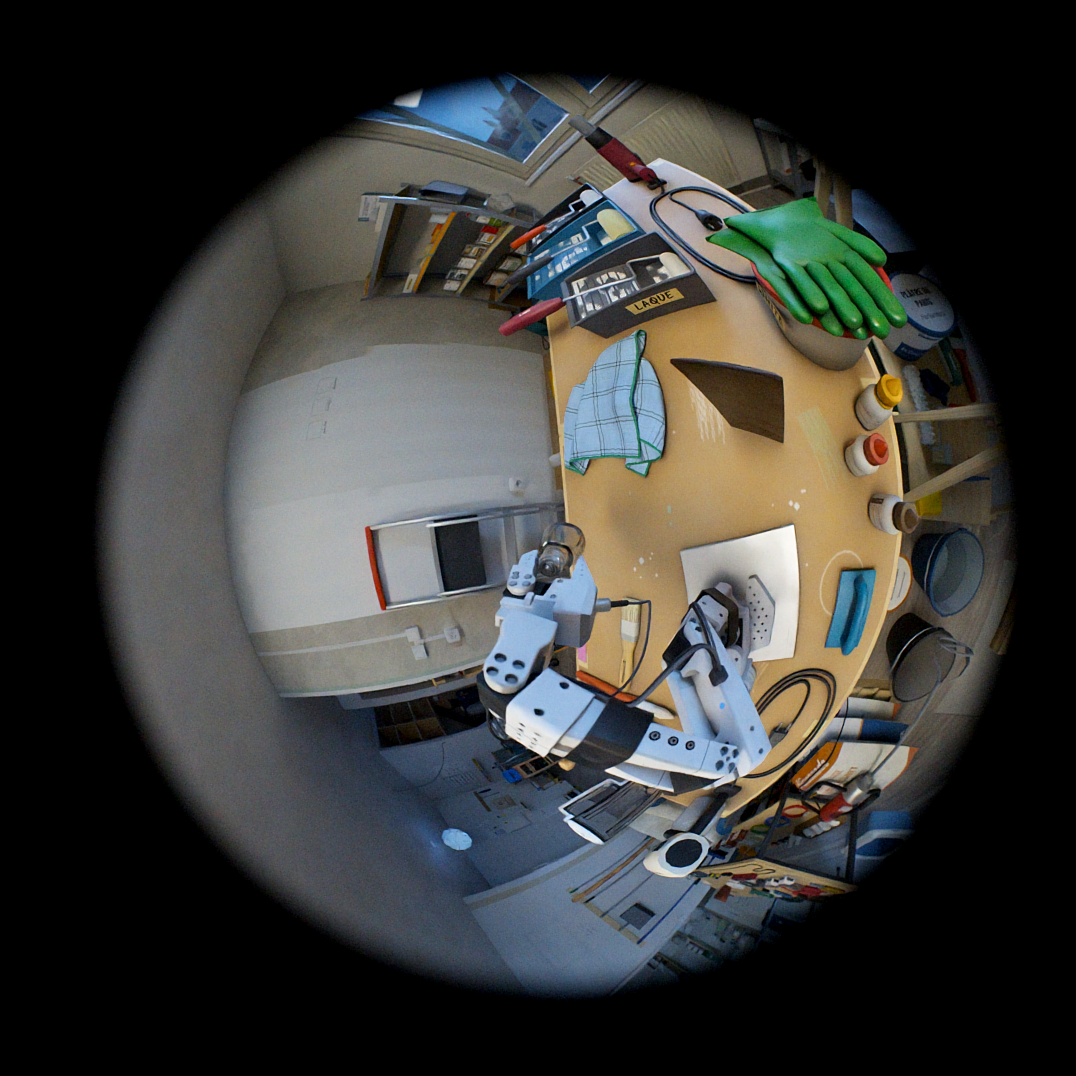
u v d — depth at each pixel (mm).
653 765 71
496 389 1436
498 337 1374
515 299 1363
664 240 93
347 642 924
